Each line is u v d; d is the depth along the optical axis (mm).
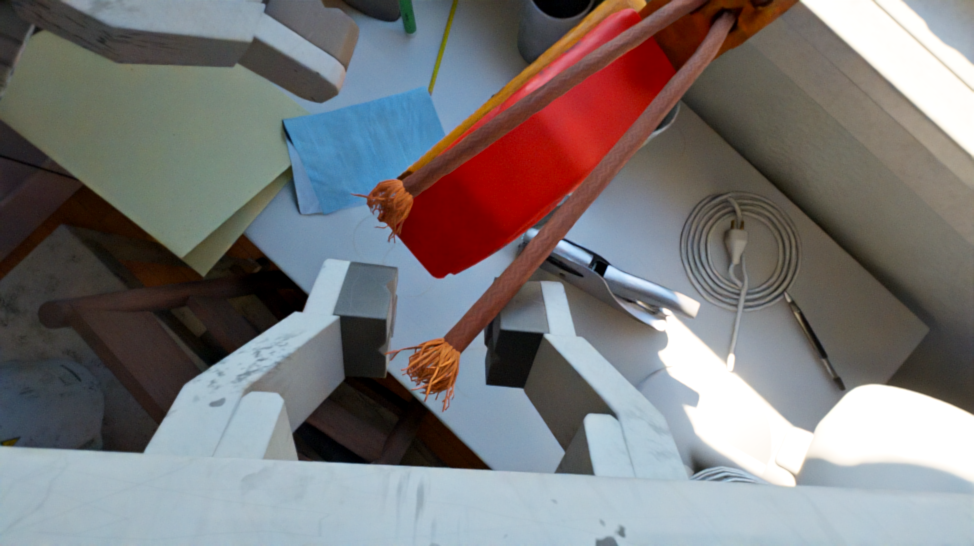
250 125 538
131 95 514
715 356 564
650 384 542
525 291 89
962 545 52
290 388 72
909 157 427
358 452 531
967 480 267
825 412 565
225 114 535
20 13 71
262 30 79
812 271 578
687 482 54
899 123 379
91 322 401
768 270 575
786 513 52
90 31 70
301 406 77
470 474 51
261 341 69
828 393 567
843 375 569
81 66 511
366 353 83
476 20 583
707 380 541
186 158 505
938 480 271
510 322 81
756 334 568
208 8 73
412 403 704
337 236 554
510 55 581
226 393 60
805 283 576
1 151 1054
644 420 68
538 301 87
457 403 546
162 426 56
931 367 669
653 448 64
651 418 68
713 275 566
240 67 560
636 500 51
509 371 88
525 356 85
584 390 74
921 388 729
